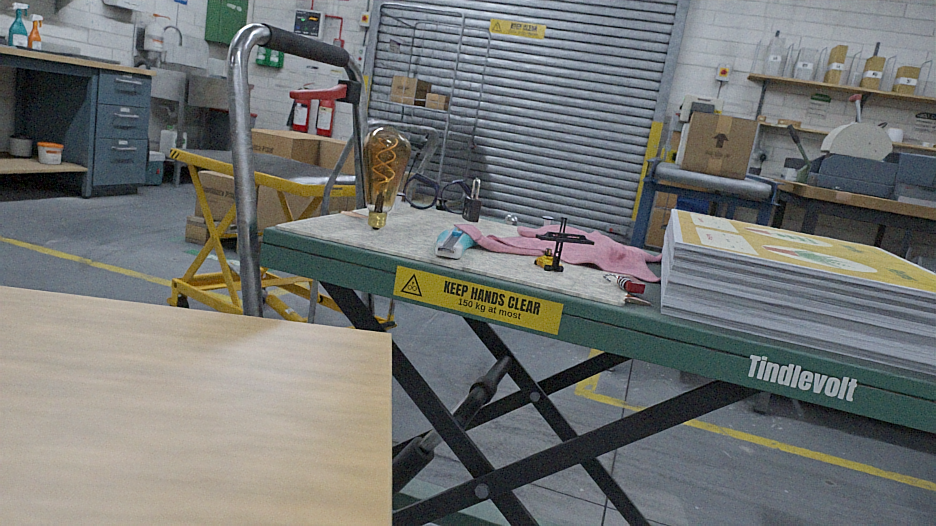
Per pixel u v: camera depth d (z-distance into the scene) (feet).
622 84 18.818
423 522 2.961
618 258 3.252
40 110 14.656
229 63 2.910
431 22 19.577
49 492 0.995
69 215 12.792
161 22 18.297
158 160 17.348
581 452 2.709
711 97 18.386
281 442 1.245
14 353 1.421
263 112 22.355
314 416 1.367
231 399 1.379
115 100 14.620
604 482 3.914
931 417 2.166
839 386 2.231
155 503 1.011
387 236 2.949
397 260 2.623
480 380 3.451
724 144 8.199
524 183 19.993
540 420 7.247
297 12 21.231
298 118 21.401
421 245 2.878
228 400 1.373
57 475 1.038
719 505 6.093
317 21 21.069
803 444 7.800
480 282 2.537
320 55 3.556
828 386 2.239
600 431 2.675
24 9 13.672
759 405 8.525
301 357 1.658
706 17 18.144
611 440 2.667
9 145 14.874
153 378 1.414
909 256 17.177
